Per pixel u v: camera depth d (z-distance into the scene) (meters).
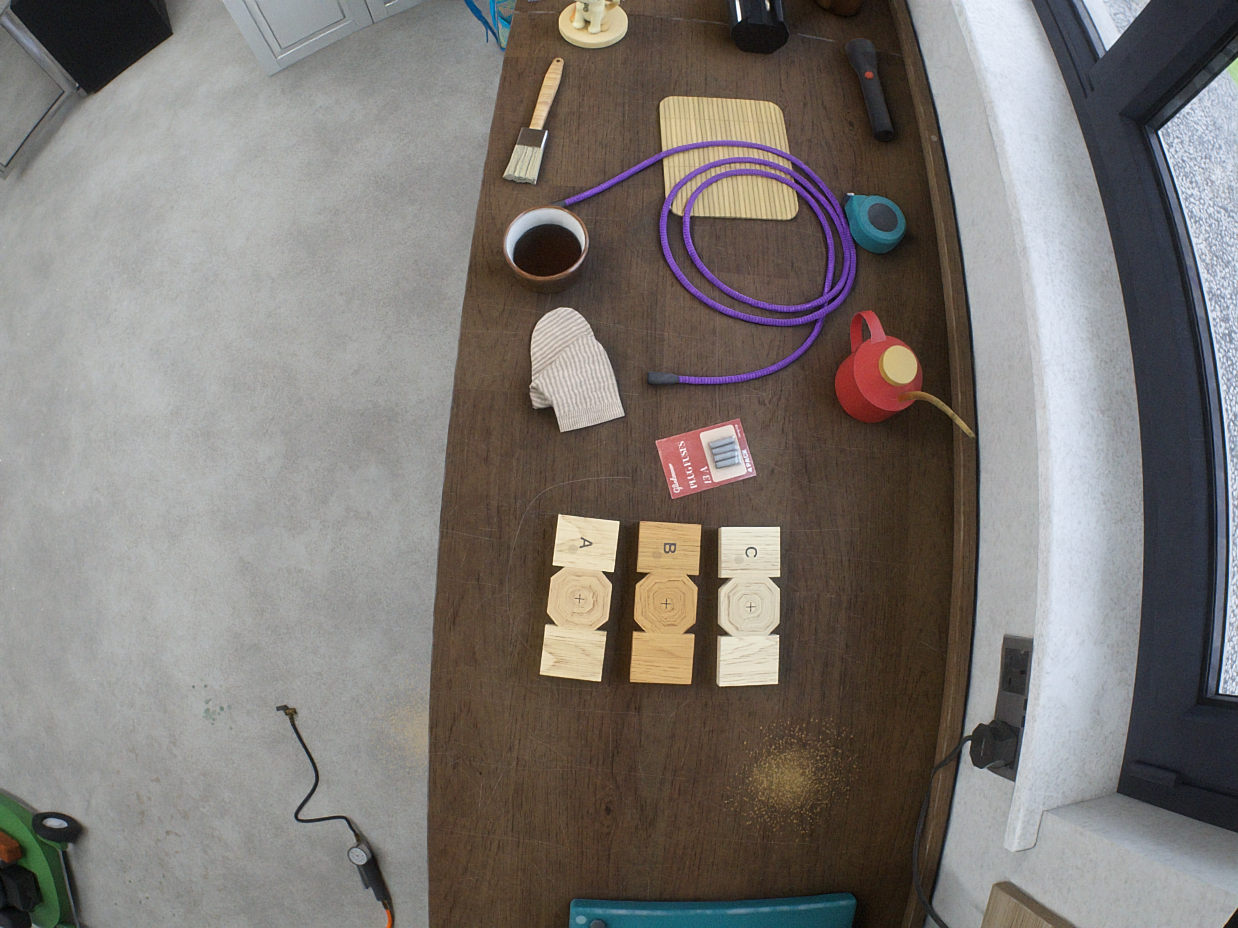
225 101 1.824
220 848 1.466
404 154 1.776
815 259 0.771
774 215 0.775
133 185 1.779
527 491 0.727
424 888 1.468
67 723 1.505
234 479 1.630
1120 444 0.535
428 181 1.761
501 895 0.655
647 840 0.668
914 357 0.653
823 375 0.749
